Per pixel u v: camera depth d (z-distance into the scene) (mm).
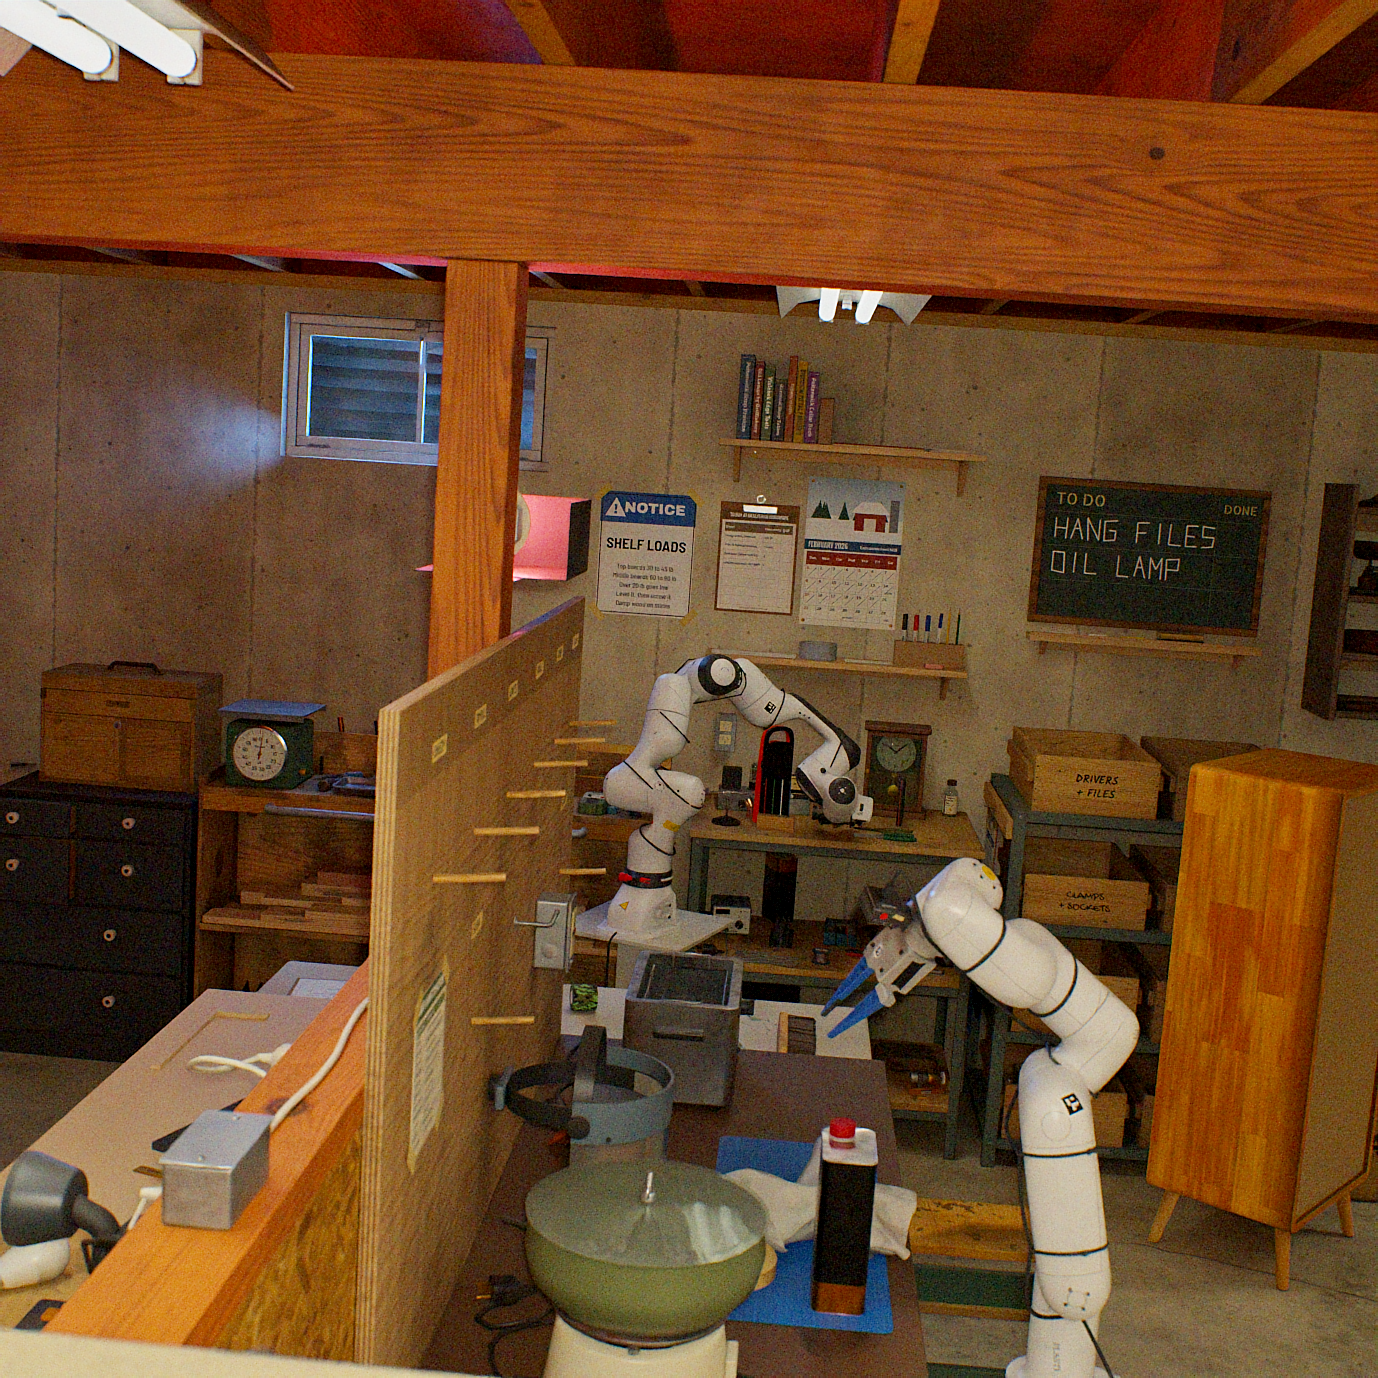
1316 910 3881
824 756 4439
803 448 4799
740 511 5016
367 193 2098
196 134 2102
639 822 4578
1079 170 2042
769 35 2810
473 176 2088
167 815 4850
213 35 2020
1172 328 4883
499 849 2170
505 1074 2207
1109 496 4943
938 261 2066
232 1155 1286
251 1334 1282
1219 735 5015
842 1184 2027
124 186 2116
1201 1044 4084
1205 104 2024
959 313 4916
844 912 5151
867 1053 3283
